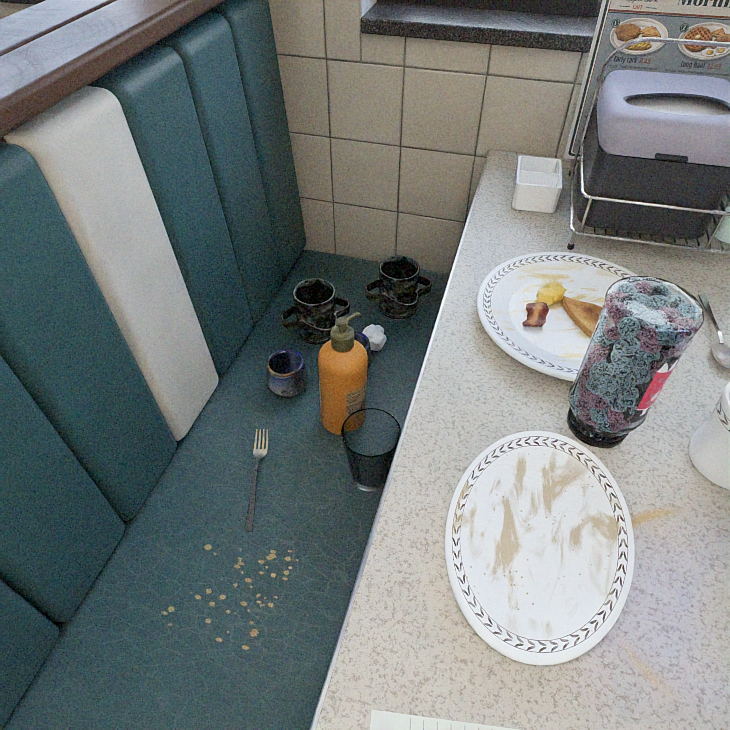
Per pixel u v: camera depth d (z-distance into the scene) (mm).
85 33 666
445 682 459
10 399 609
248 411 1025
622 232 899
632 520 556
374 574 521
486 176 1026
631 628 487
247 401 1042
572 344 711
